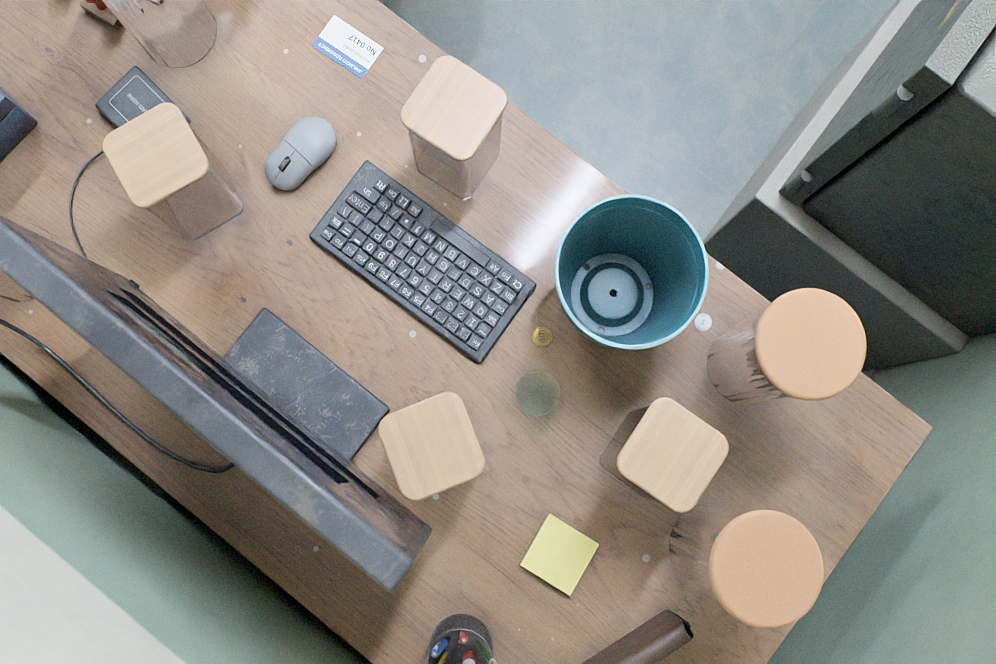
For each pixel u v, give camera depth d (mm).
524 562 1133
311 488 748
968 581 1049
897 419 1166
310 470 774
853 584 1300
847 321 942
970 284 1372
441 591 1138
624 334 1174
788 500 1153
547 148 1207
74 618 728
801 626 1357
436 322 1167
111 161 1012
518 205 1198
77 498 970
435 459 974
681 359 1174
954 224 1266
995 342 1426
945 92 1068
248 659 913
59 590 752
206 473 1154
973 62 1045
